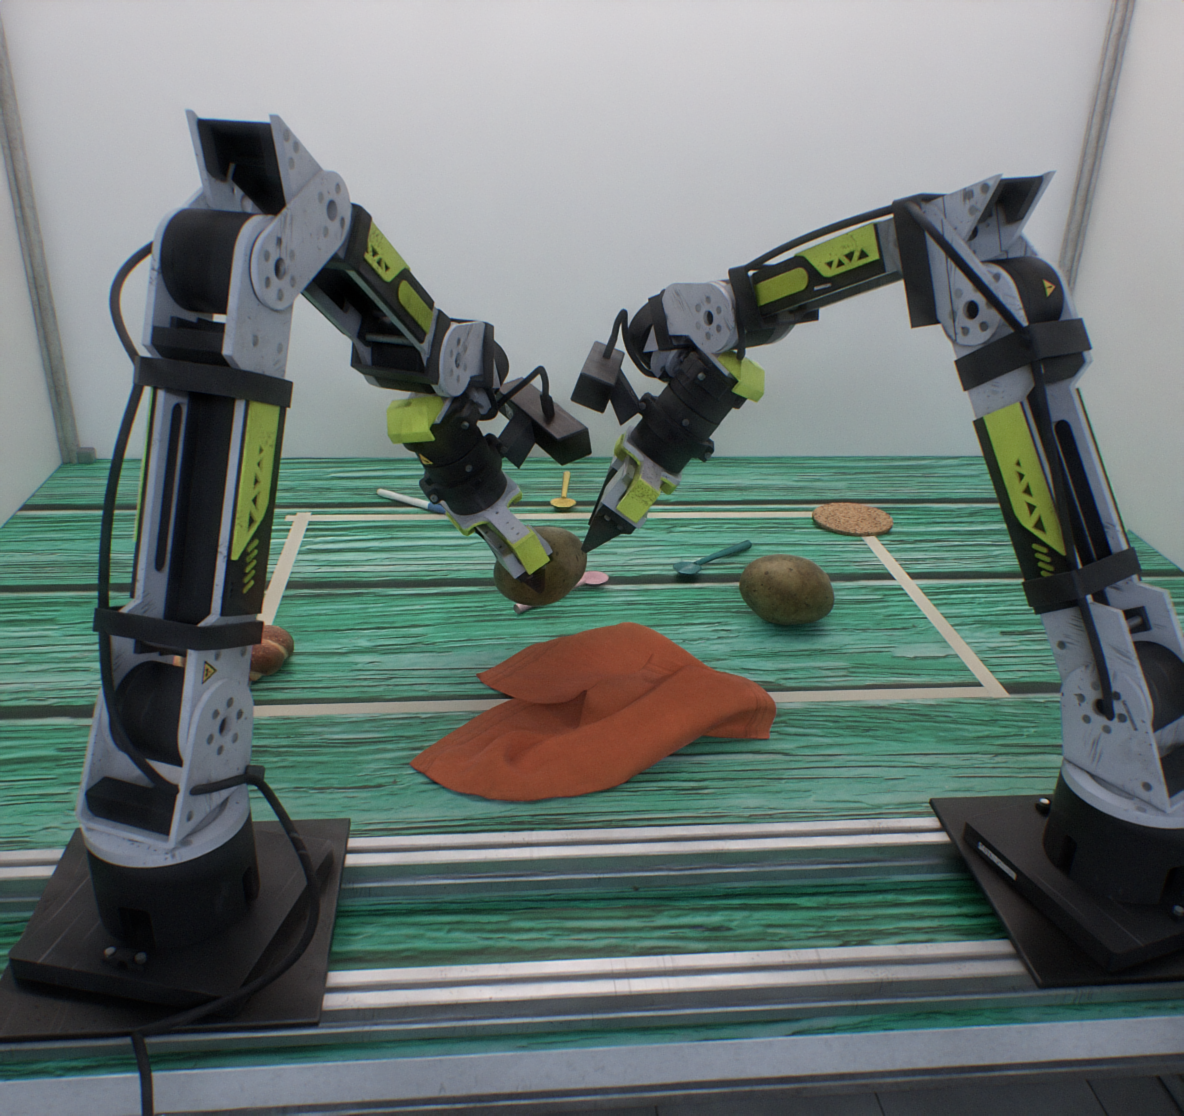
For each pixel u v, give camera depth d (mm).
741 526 1409
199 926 668
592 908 783
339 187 677
